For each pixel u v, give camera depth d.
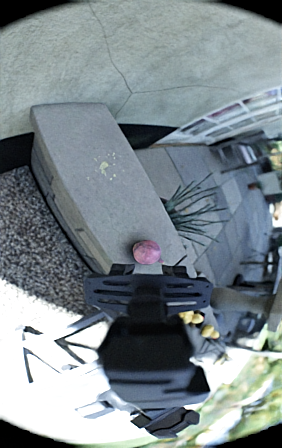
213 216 1.829
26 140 0.414
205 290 0.161
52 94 0.253
